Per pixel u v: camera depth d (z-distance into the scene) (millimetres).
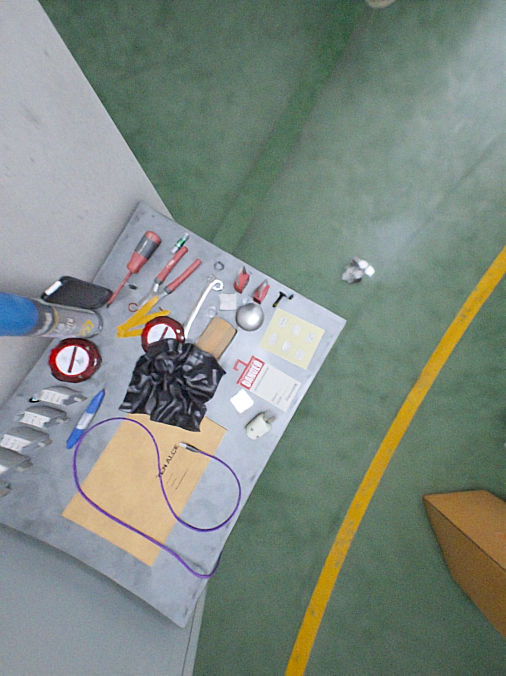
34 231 371
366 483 1320
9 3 281
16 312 327
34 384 495
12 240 355
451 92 1398
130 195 488
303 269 1364
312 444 1327
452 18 1409
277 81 1402
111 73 1400
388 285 1361
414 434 1330
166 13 1411
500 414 1336
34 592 471
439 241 1371
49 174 354
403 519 1315
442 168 1385
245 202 1379
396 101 1398
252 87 1401
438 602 1303
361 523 1313
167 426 488
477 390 1340
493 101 1396
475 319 1354
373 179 1384
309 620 1297
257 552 1307
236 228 1373
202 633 1295
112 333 499
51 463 489
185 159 1387
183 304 501
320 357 498
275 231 1373
